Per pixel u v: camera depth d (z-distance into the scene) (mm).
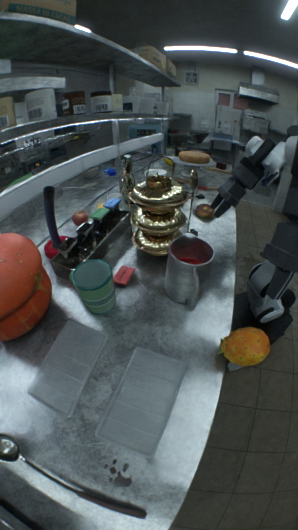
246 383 1023
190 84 3578
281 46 1151
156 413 281
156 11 954
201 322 424
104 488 167
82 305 461
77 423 259
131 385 322
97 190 1034
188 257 491
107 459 212
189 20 1135
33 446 207
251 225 2462
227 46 1807
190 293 430
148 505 144
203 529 299
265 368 1080
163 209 451
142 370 345
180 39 1839
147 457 218
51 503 120
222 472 607
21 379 307
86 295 377
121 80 3927
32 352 358
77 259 518
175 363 355
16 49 231
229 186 518
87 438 239
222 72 3036
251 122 3273
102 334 404
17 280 296
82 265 415
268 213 2789
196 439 240
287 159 237
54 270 519
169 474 192
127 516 123
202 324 420
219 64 2889
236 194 511
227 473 595
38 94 358
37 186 595
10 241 340
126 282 500
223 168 1410
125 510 128
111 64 630
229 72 2968
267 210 2874
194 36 1652
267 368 1077
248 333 306
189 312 446
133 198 469
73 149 4013
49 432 236
